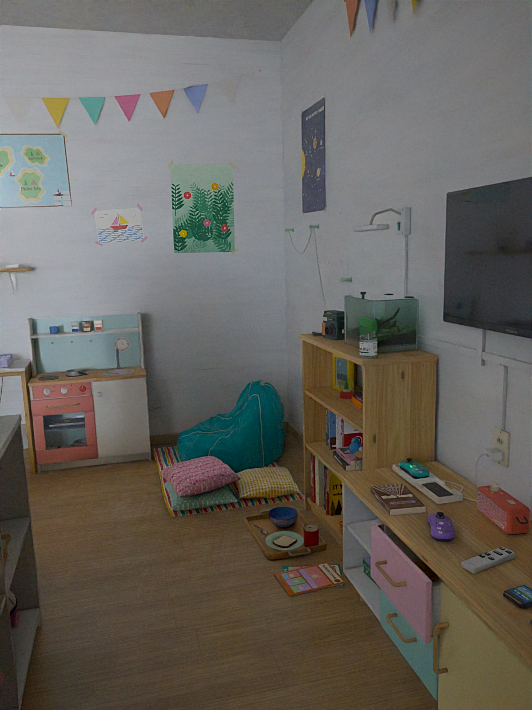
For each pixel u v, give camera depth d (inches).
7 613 63.74
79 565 101.37
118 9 131.25
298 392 161.50
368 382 86.29
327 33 122.97
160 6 130.29
